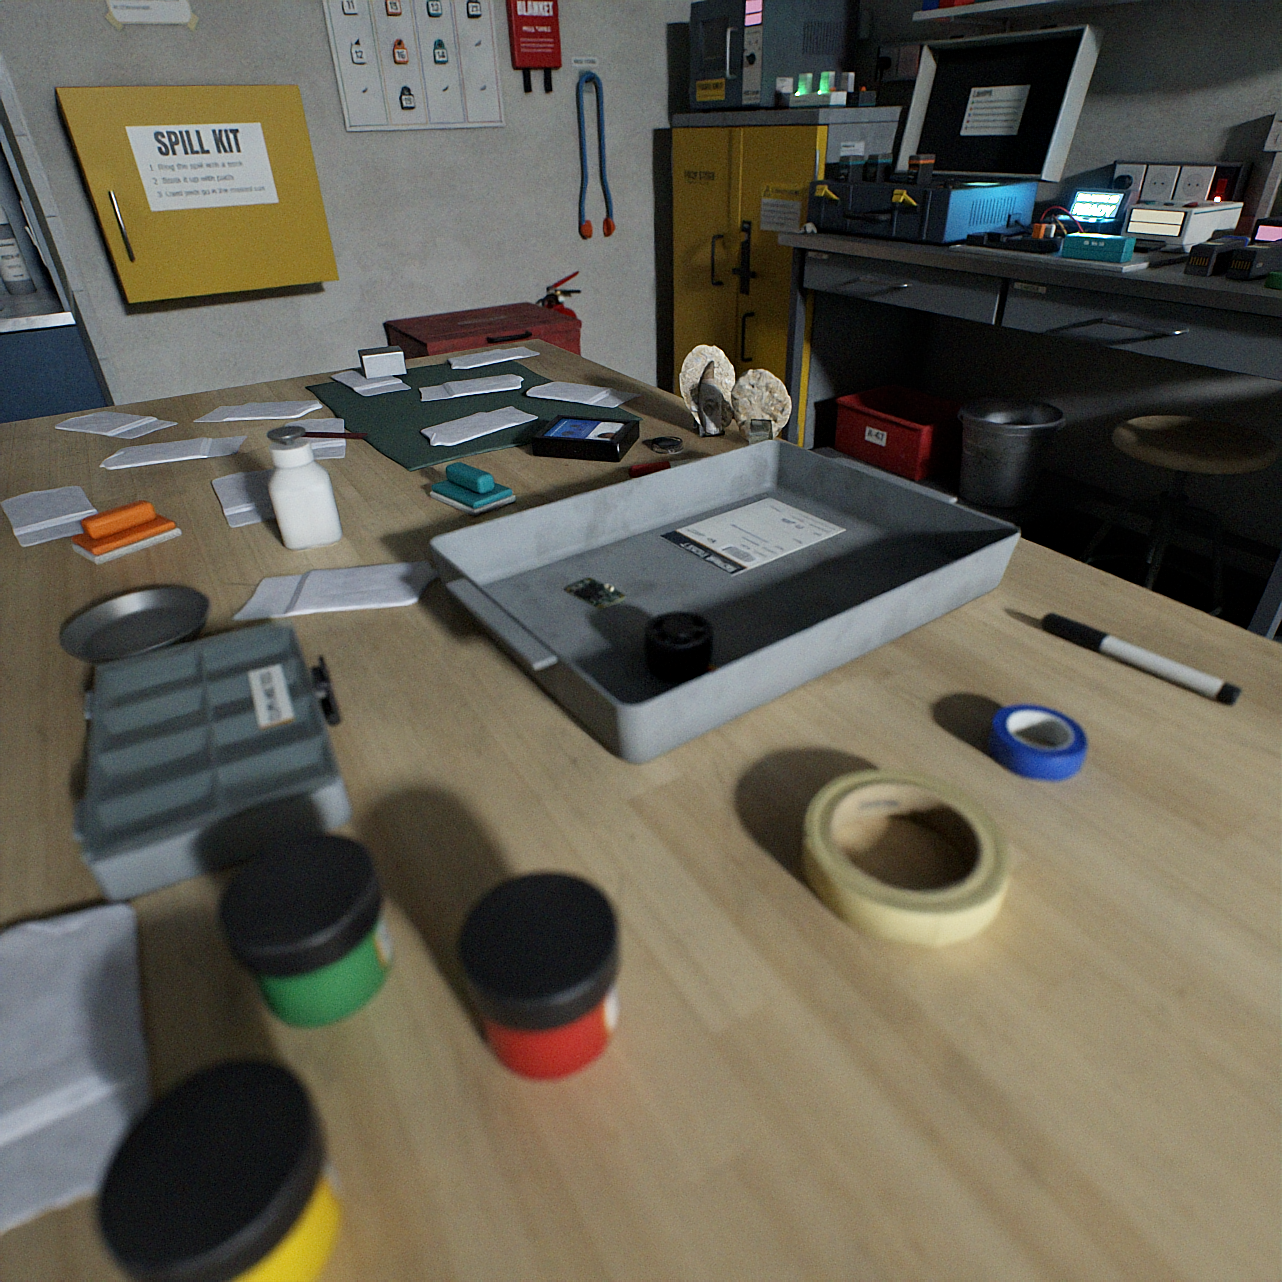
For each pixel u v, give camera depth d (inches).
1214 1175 12.35
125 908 16.92
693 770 20.33
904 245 87.17
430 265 118.23
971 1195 12.21
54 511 35.00
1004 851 16.64
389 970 15.53
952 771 20.04
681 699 19.83
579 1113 13.38
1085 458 104.02
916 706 22.27
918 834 18.33
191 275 94.44
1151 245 74.74
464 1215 12.17
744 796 19.51
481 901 13.97
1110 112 89.73
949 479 103.88
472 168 115.48
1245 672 23.17
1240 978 15.10
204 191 91.63
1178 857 17.56
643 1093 13.63
